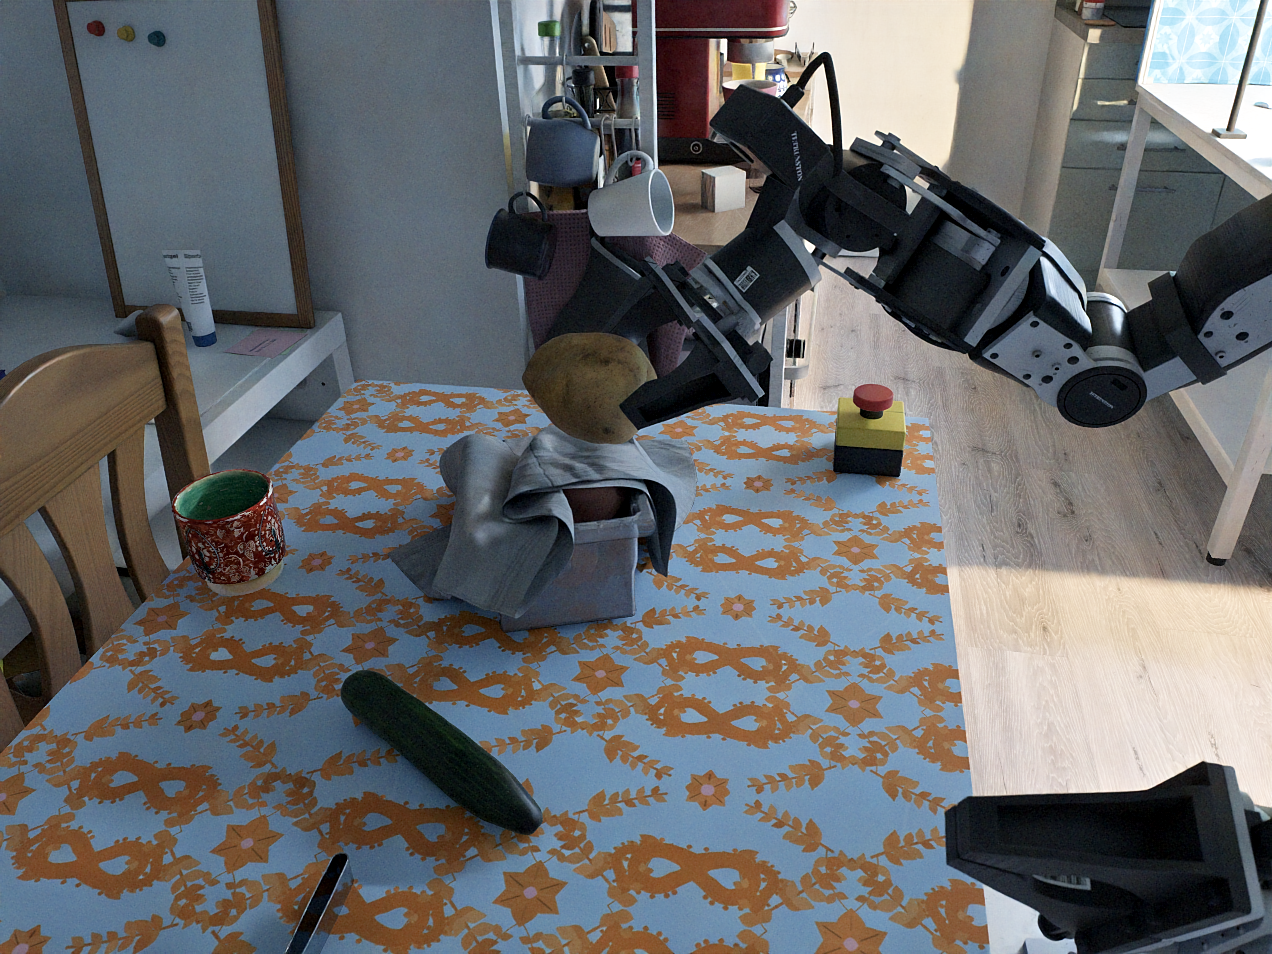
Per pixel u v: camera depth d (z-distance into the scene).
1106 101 2.945
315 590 0.859
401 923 0.581
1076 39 2.983
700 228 1.408
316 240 1.527
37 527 1.062
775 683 0.745
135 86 1.413
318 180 1.472
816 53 2.597
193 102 1.405
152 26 1.372
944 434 2.617
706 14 1.581
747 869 0.607
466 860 0.618
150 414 1.010
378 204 1.472
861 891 0.591
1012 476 2.429
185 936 0.576
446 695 0.744
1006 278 0.623
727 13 1.573
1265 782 1.599
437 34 1.320
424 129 1.395
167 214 1.485
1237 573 2.073
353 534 0.931
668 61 1.633
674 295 0.661
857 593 0.834
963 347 0.638
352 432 1.103
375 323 1.586
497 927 0.577
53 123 1.512
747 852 0.617
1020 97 3.510
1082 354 0.628
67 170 1.552
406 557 0.894
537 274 1.337
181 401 1.041
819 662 0.763
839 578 0.853
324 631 0.812
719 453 1.040
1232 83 2.725
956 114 3.479
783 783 0.663
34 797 0.668
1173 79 2.746
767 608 0.821
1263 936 0.301
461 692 0.747
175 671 0.774
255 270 1.491
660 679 0.753
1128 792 0.303
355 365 1.638
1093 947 0.335
